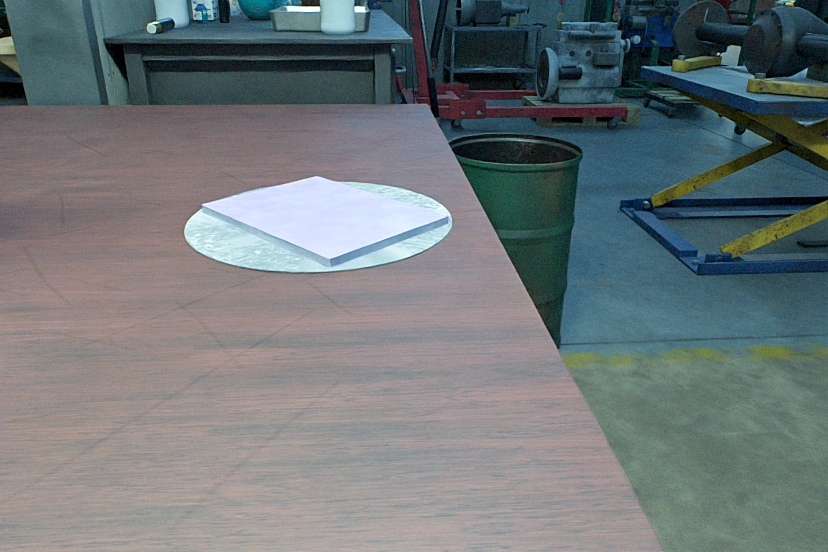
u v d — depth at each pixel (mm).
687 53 3175
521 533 317
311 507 332
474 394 424
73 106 1379
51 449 371
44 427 390
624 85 6820
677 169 3908
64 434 384
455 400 418
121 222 720
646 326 2113
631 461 1515
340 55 1542
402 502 335
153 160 970
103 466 359
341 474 354
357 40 1499
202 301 544
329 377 441
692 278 2460
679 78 2655
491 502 336
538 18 6650
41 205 773
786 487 1440
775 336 2061
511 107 4838
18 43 1368
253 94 1596
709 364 1904
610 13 5972
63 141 1080
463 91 5518
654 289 2369
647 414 1681
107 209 761
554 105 5102
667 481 1455
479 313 528
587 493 342
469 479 351
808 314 2197
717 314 2193
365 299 550
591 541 313
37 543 309
